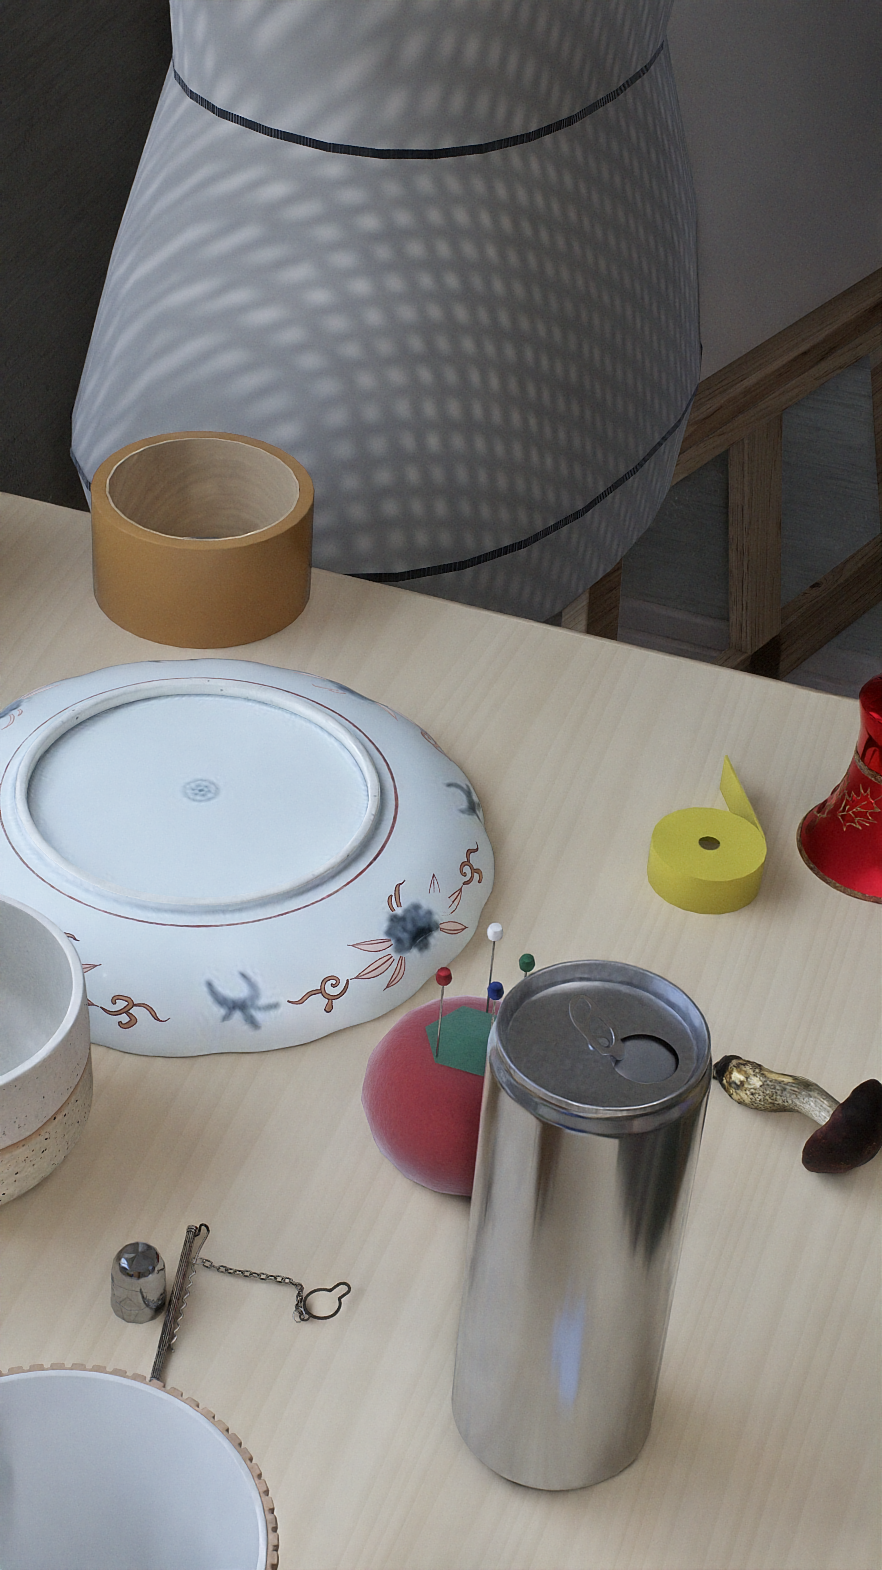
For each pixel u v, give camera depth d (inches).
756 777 39.91
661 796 39.40
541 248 45.27
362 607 42.82
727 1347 31.20
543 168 44.77
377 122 42.99
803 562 91.94
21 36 69.66
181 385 45.71
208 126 44.53
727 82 64.68
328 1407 30.15
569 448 47.55
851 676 93.46
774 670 76.18
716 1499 29.48
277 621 41.96
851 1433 30.32
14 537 43.80
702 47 63.36
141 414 46.48
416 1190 32.86
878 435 78.20
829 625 78.05
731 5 63.80
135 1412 24.95
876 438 78.33
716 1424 30.30
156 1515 25.52
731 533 73.00
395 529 46.00
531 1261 26.96
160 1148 33.15
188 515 43.88
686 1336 31.29
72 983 32.02
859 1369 31.06
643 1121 25.67
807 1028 35.62
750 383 66.05
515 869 37.86
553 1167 26.04
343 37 41.95
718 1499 29.48
